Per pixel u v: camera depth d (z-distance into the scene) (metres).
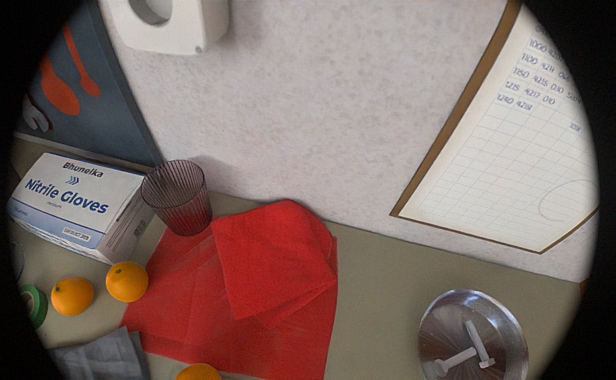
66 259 0.330
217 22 0.178
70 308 0.262
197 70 0.249
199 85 0.263
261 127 0.288
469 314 0.316
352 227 0.397
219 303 0.318
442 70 0.191
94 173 0.342
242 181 0.381
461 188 0.272
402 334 0.310
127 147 0.359
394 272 0.358
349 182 0.322
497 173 0.243
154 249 0.351
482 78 0.182
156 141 0.358
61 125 0.359
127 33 0.176
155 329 0.292
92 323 0.287
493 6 0.145
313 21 0.188
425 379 0.246
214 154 0.348
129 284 0.278
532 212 0.267
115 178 0.339
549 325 0.317
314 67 0.218
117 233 0.310
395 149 0.265
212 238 0.369
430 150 0.247
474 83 0.186
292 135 0.286
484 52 0.168
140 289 0.290
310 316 0.316
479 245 0.354
